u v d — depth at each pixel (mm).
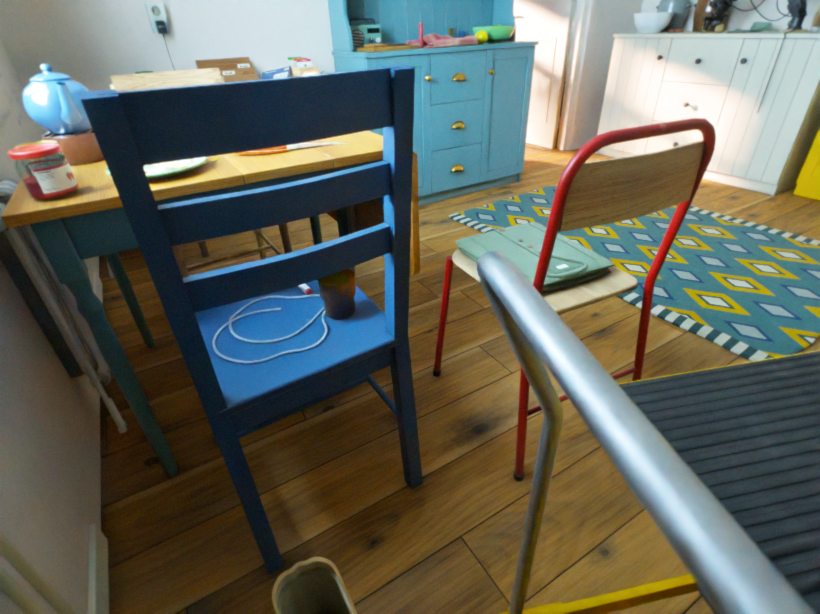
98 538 989
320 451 1239
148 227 543
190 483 1166
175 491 1147
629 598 768
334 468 1190
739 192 2888
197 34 2212
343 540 1023
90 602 864
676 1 3221
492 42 2762
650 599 798
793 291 1846
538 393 449
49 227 799
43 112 946
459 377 1478
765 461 423
